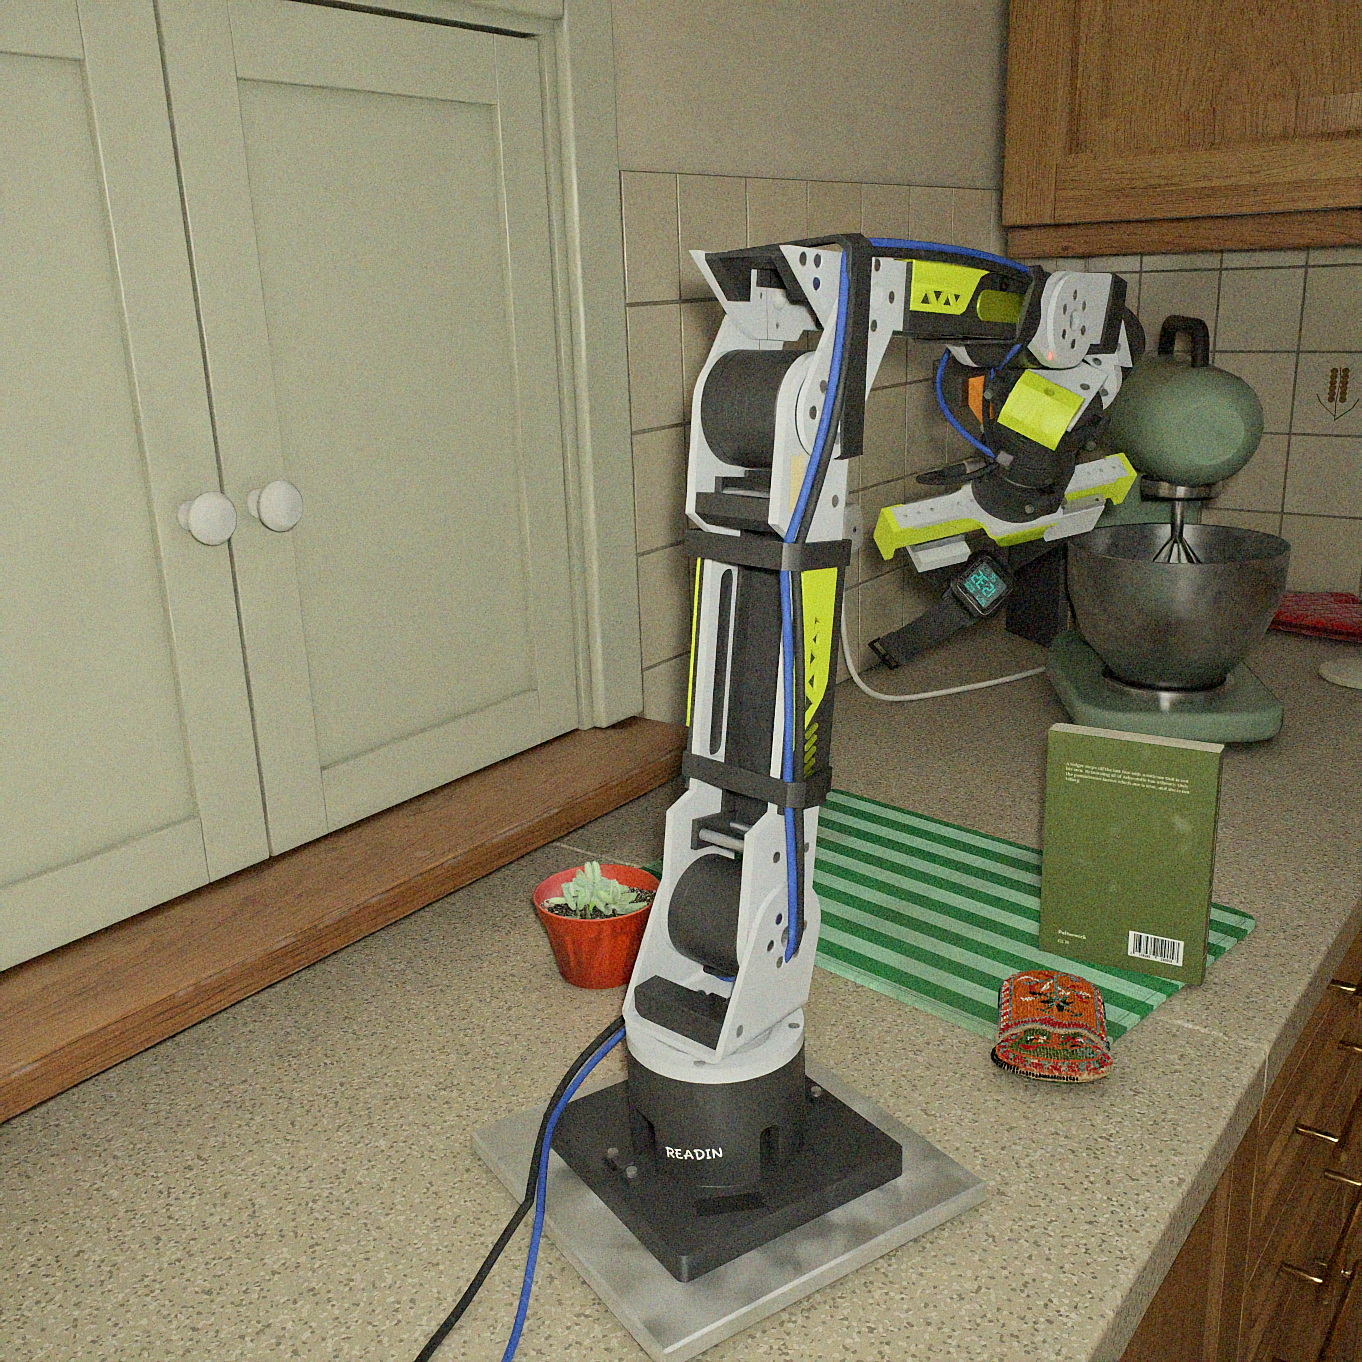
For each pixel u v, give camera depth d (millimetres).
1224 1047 848
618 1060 855
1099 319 834
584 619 1218
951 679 1606
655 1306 635
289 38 898
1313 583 1936
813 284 626
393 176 992
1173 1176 732
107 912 885
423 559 1070
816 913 711
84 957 855
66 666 846
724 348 678
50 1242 713
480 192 1062
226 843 951
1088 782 912
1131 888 917
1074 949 950
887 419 1599
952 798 1252
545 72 1082
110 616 864
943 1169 723
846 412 651
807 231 1406
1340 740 1364
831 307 639
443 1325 638
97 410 837
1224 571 1287
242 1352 635
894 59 1506
